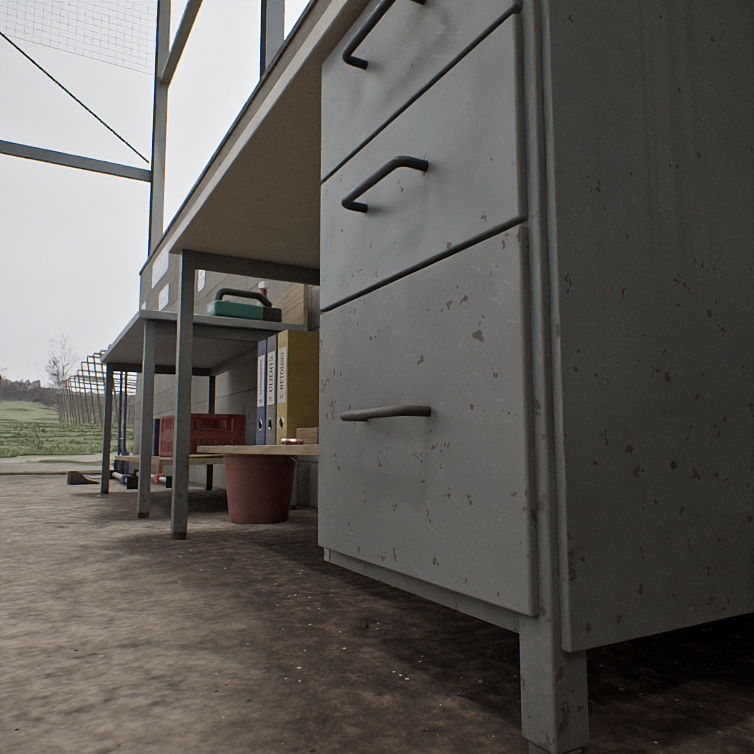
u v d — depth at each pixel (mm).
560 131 549
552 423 525
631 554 543
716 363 629
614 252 569
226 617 977
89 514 2496
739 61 703
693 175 640
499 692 676
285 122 1156
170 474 5501
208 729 589
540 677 511
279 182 1418
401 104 739
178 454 1823
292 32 3239
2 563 1439
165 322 2479
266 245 1860
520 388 535
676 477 582
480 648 823
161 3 7978
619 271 570
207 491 3792
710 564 594
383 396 742
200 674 731
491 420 566
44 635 885
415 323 688
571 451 519
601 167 571
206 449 1788
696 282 625
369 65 819
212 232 1746
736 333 651
